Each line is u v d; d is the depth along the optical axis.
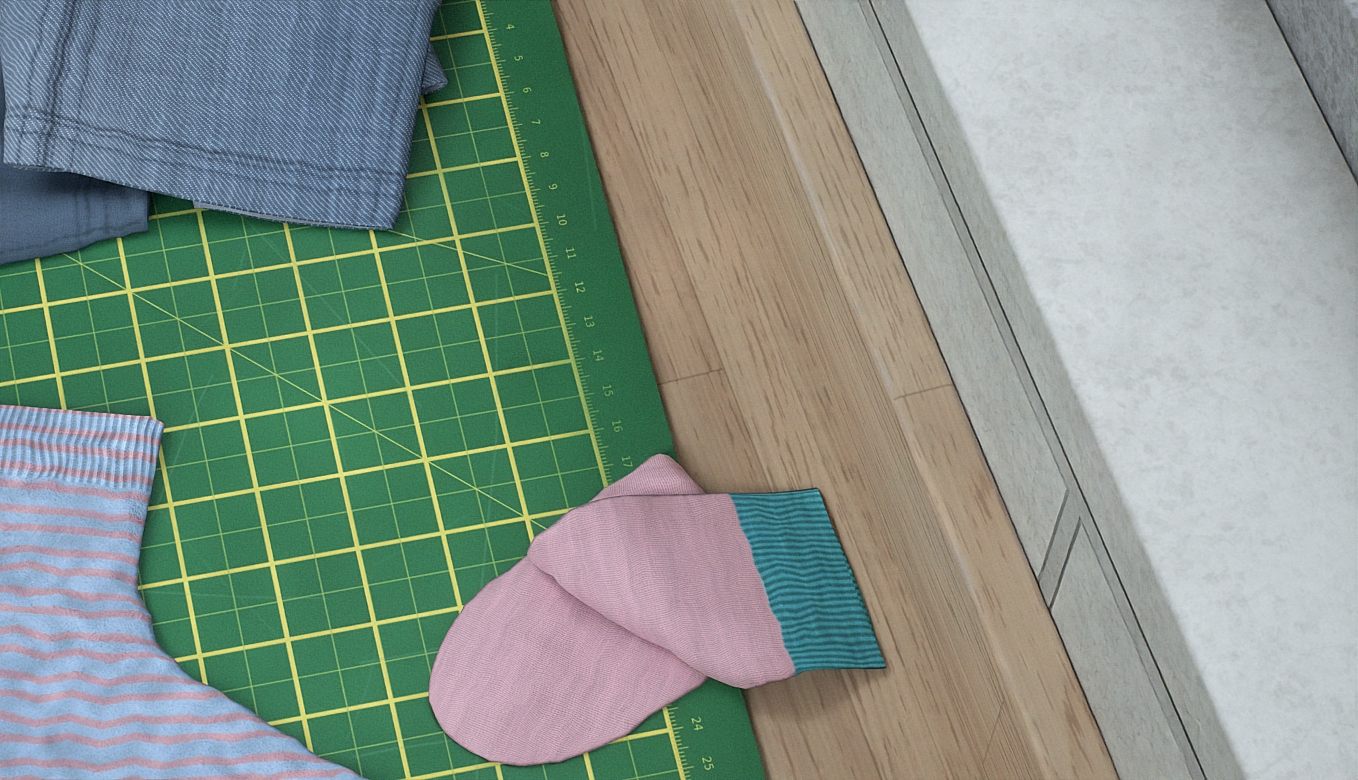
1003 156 0.870
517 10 1.144
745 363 1.084
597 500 1.026
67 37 1.098
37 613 1.014
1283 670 0.801
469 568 1.038
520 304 1.086
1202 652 0.802
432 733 1.010
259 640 1.022
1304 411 0.837
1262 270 0.857
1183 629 0.805
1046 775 0.953
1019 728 0.965
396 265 1.091
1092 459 0.835
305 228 1.096
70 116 1.087
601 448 1.062
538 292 1.089
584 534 1.022
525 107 1.124
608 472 1.057
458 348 1.077
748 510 1.045
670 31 1.147
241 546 1.037
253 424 1.058
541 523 1.047
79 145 1.083
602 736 1.010
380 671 1.019
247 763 0.994
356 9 1.121
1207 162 0.872
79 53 1.098
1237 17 0.896
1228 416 0.835
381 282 1.087
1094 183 0.867
